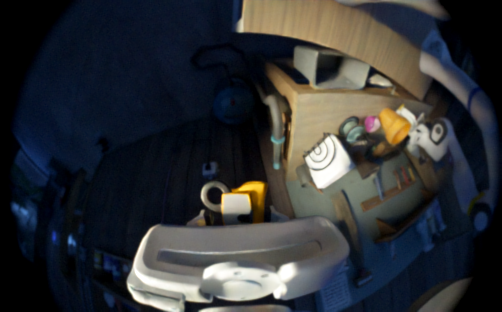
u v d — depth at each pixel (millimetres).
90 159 1271
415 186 597
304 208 690
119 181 973
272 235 120
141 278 61
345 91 367
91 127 919
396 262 382
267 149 972
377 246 482
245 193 161
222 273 73
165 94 1013
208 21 607
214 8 528
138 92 899
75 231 1461
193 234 118
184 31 624
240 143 1033
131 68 696
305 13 151
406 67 202
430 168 517
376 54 202
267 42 816
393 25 106
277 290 86
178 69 867
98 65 493
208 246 105
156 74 836
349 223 564
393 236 380
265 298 459
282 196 764
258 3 135
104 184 981
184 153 1049
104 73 588
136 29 450
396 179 639
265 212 173
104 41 362
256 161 921
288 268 76
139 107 1021
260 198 168
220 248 104
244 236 119
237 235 121
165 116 1197
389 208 580
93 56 393
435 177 463
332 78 429
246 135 1076
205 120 1277
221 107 867
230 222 160
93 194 919
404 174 632
